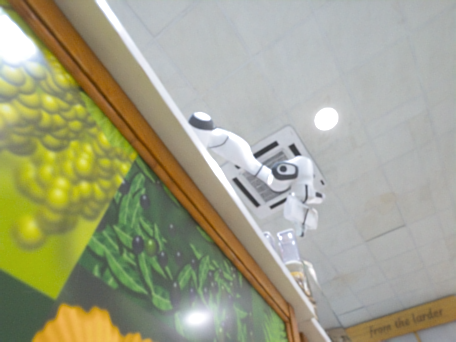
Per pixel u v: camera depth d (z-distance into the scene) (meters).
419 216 3.383
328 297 4.491
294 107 2.484
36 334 0.173
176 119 0.399
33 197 0.207
